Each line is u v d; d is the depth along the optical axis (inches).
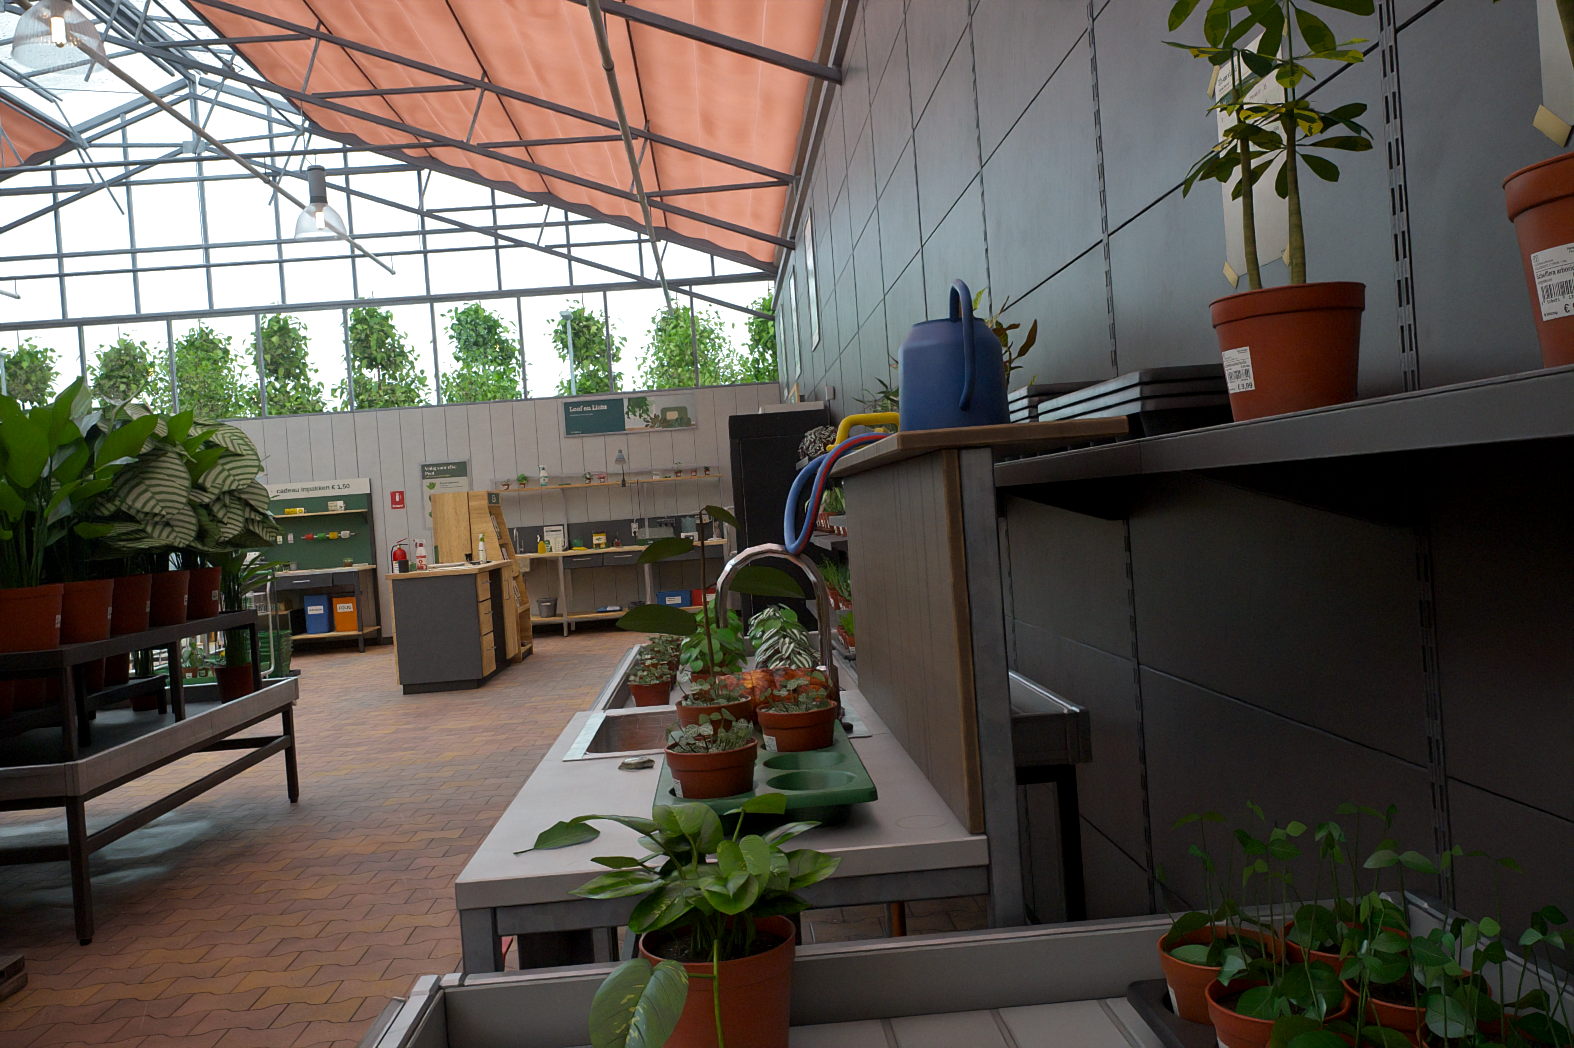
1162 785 89.38
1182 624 83.08
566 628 527.88
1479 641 50.19
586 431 555.11
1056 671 116.20
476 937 50.37
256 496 215.79
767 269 556.67
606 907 50.69
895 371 203.96
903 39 173.27
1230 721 76.21
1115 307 91.80
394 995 130.88
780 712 63.26
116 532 174.35
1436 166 50.74
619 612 532.14
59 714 184.13
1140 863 95.55
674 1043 42.44
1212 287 73.99
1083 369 100.85
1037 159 109.82
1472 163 48.37
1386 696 57.73
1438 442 31.18
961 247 145.00
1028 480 72.80
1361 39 47.30
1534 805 47.47
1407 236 53.10
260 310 551.88
